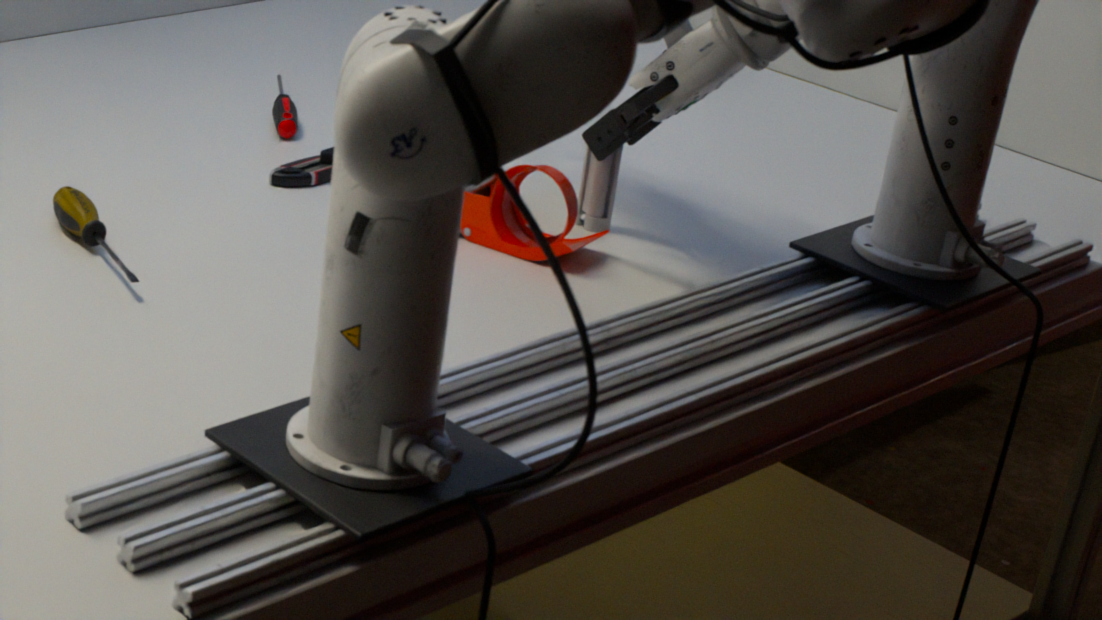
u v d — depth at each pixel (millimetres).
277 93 2196
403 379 1259
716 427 1450
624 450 1403
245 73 2266
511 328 1601
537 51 1071
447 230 1223
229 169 1947
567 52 1068
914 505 2889
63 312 1601
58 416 1424
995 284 1663
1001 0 1561
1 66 2259
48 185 1885
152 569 1229
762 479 2450
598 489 1381
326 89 2218
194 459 1329
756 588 2201
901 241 1682
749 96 2262
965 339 1662
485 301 1653
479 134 1092
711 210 1888
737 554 2272
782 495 2411
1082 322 1836
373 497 1271
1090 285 1789
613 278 1712
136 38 2392
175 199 1861
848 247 1733
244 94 2188
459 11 2578
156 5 2483
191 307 1619
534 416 1431
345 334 1256
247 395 1467
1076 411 3216
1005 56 1586
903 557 2276
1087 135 2029
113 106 2129
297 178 1895
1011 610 2170
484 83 1085
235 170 1945
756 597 2183
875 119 2199
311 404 1316
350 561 1246
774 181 1978
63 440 1389
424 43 1087
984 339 1686
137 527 1278
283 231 1791
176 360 1521
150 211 1828
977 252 1577
